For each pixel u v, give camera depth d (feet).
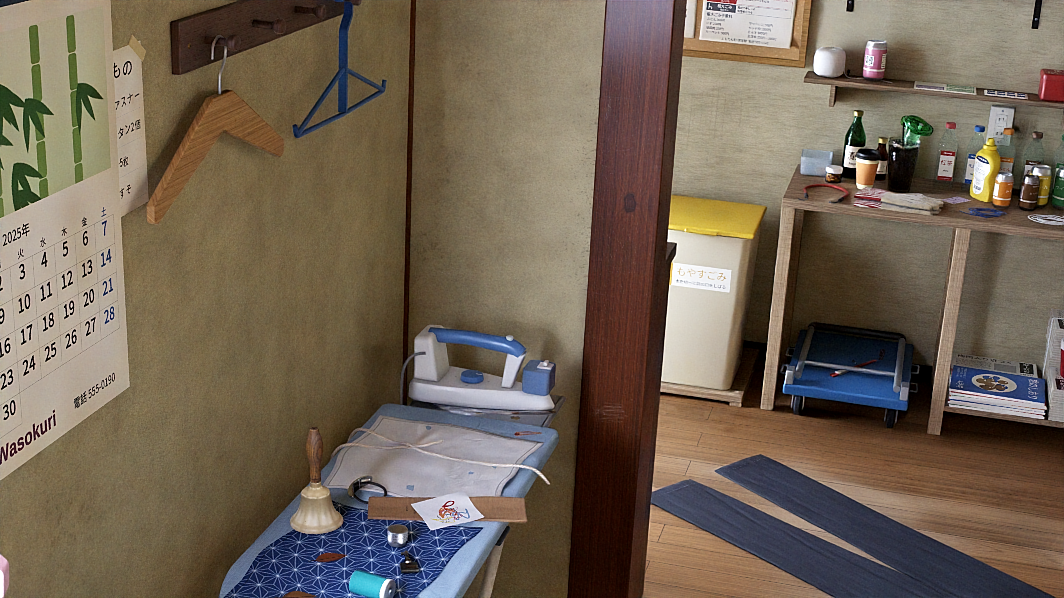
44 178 5.635
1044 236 14.556
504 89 9.426
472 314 9.966
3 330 5.497
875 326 16.803
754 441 15.140
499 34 9.323
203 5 6.728
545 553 10.388
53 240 5.749
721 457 14.752
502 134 9.522
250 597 7.041
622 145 9.313
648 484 11.693
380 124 9.151
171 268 6.771
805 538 13.216
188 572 7.359
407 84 9.530
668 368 16.110
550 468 10.172
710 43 16.259
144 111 6.344
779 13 15.961
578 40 9.205
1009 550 13.224
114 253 6.209
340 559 7.415
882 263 16.561
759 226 15.831
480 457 8.584
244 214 7.444
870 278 16.649
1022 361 16.491
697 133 16.649
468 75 9.458
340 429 9.182
